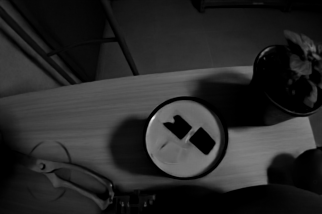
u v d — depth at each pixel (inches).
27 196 10.07
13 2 19.52
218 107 10.52
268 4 48.25
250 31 48.13
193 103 7.25
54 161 10.78
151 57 49.21
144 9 58.48
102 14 56.27
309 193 3.97
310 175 6.31
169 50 49.25
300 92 6.32
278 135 9.25
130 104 11.50
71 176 10.23
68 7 35.36
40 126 12.02
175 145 6.74
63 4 33.29
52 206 9.62
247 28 48.73
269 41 45.81
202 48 47.91
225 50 46.59
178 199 8.91
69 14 35.97
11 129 12.43
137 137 10.59
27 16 22.58
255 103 8.39
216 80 11.23
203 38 49.29
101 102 11.91
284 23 47.83
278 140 9.15
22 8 21.31
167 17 54.97
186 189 9.05
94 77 49.13
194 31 50.84
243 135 9.64
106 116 11.44
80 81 41.14
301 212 3.25
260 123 9.56
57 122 11.89
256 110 8.71
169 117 7.21
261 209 3.72
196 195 8.85
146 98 11.49
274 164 8.70
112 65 50.33
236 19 50.75
